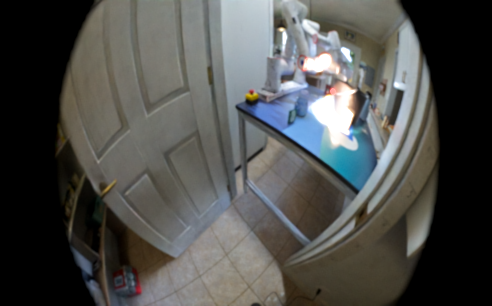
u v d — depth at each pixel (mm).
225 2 520
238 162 1418
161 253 746
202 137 636
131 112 279
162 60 315
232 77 889
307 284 491
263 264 789
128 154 309
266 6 721
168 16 236
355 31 1473
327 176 409
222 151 865
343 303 209
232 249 889
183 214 697
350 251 175
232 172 1055
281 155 1683
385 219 83
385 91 957
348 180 318
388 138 405
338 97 617
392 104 760
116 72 163
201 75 488
